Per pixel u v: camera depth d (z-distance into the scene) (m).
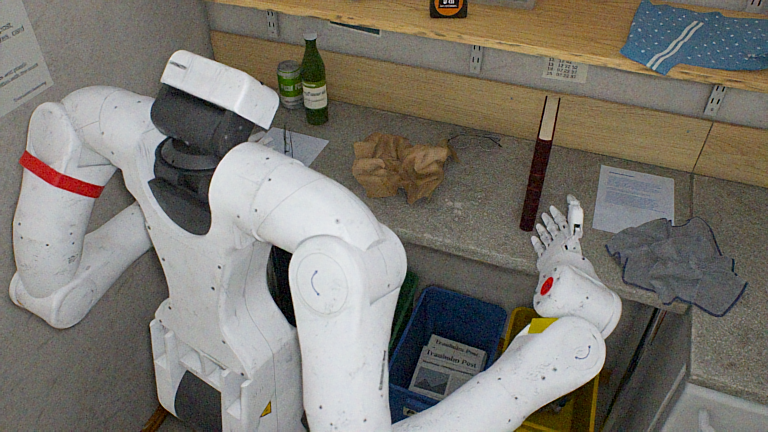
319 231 0.634
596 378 1.762
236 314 0.848
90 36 1.345
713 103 1.359
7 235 1.264
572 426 1.928
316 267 0.633
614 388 1.903
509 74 1.506
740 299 1.190
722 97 1.344
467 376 1.987
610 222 1.353
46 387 1.473
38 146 0.836
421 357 2.042
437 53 1.540
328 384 0.632
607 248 1.289
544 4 1.251
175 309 0.882
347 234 0.632
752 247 1.294
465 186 1.449
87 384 1.611
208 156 0.716
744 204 1.396
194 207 0.739
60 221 0.850
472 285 2.035
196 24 1.684
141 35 1.493
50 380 1.480
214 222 0.715
